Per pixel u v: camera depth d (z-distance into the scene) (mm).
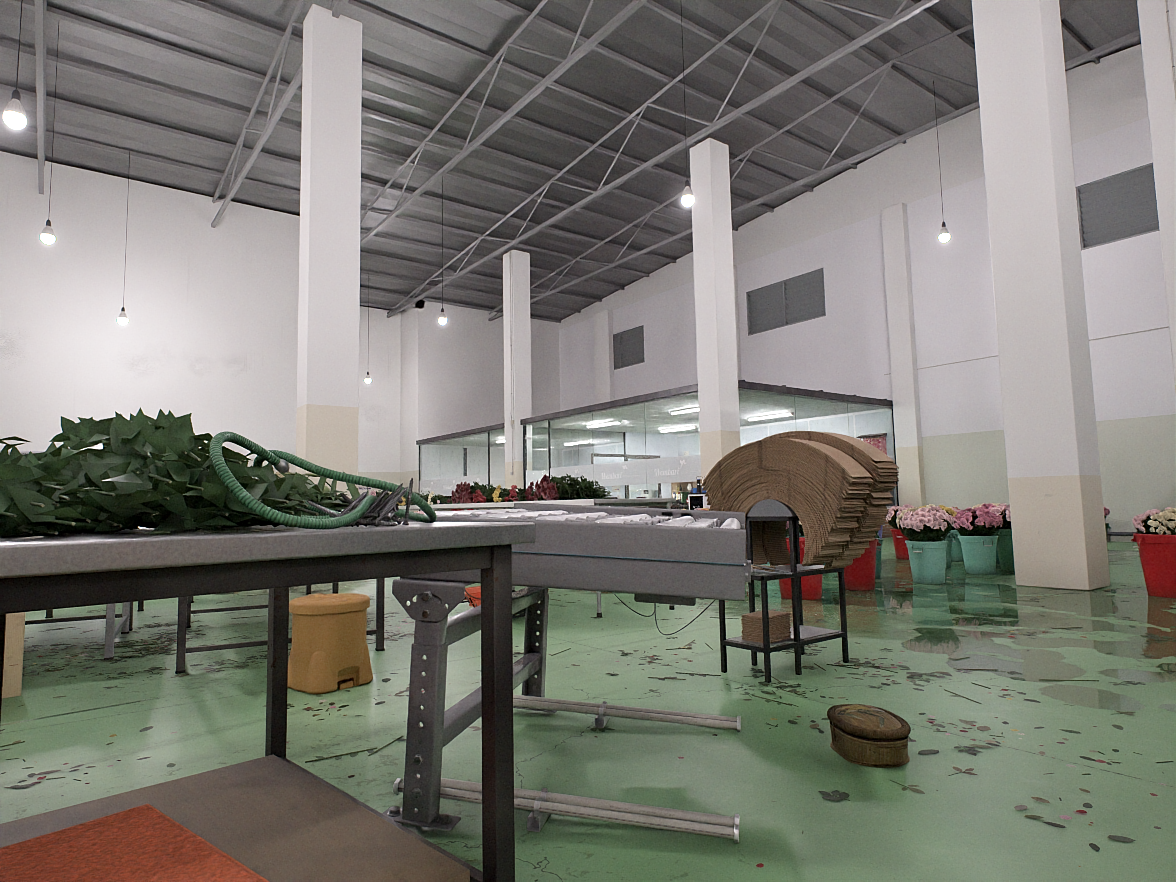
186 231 15576
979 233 14328
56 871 1218
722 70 13008
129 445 1099
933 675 3259
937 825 1771
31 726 2757
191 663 3851
